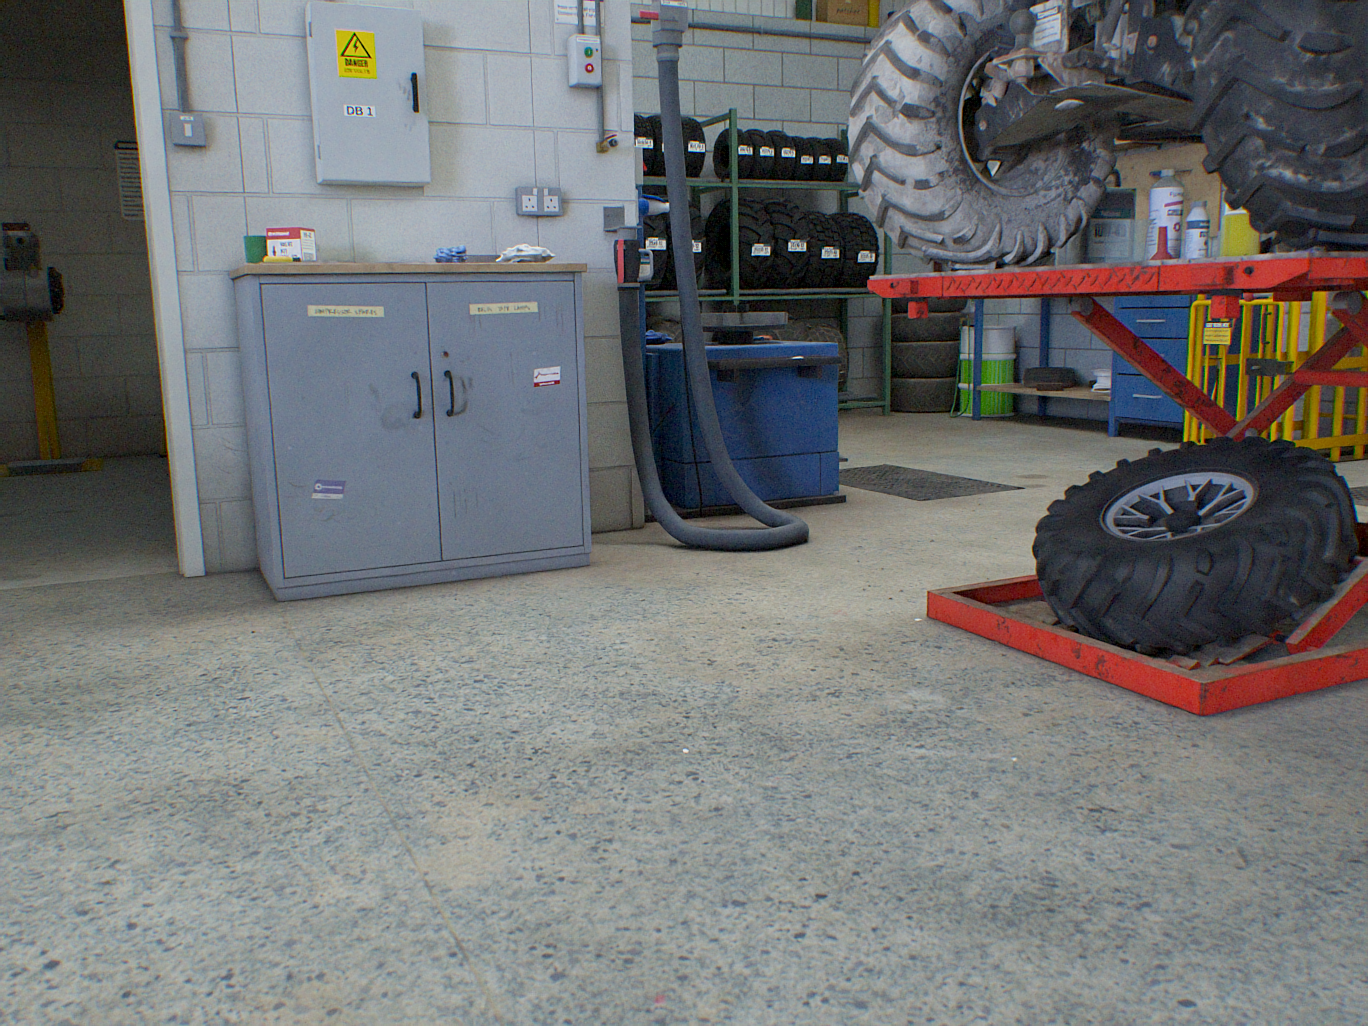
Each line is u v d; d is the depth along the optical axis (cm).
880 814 181.0
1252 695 225.0
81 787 197.7
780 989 135.3
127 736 221.4
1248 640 252.0
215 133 341.1
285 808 187.6
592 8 382.4
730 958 141.9
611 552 379.0
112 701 241.8
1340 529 244.0
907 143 259.7
